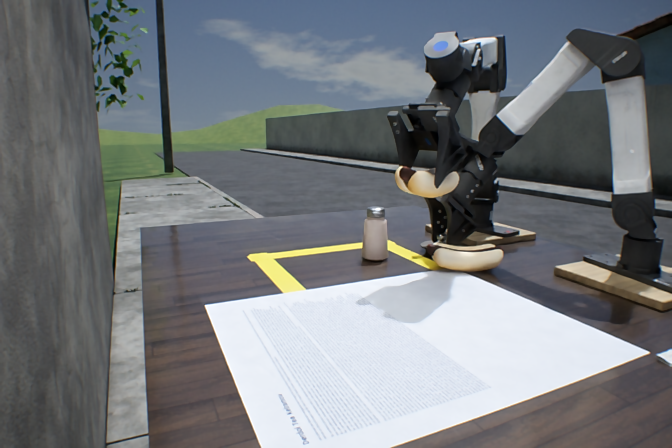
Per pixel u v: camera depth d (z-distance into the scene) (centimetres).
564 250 97.1
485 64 88.6
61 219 109.2
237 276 79.7
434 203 94.3
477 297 69.3
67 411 89.3
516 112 81.9
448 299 68.5
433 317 61.8
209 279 78.0
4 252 58.3
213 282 76.4
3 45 65.3
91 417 122.8
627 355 50.2
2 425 49.2
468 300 68.0
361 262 88.4
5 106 64.7
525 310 64.0
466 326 58.8
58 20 129.5
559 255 93.1
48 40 108.9
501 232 103.4
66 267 109.8
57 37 125.5
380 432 37.8
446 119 65.5
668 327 57.5
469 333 56.7
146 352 51.6
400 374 47.1
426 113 68.7
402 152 73.8
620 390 43.3
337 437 37.2
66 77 141.1
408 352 51.9
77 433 97.4
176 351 52.0
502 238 102.4
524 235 105.4
